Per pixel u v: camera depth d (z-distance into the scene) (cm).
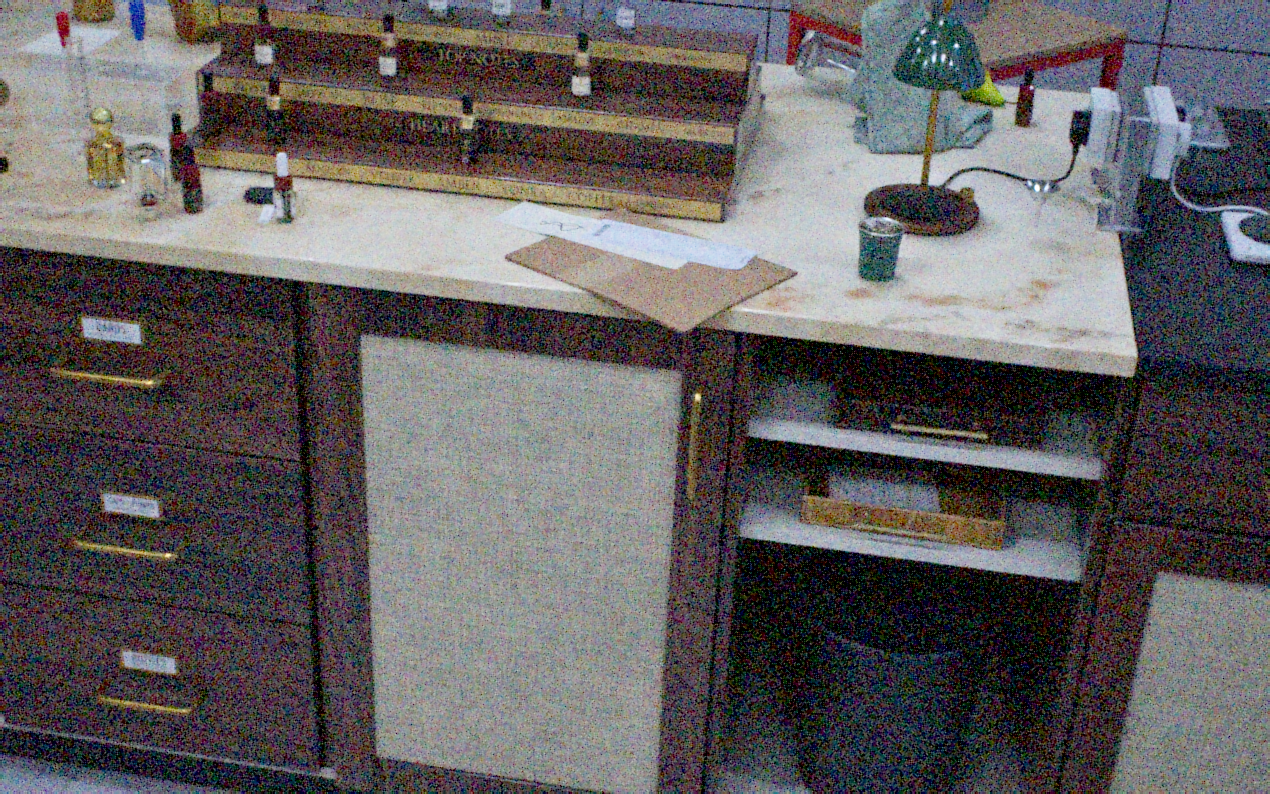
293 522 226.2
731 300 200.1
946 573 247.1
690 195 221.4
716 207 220.6
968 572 244.2
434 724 238.6
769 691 267.5
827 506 217.6
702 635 222.8
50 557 236.4
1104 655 213.2
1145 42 420.3
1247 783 218.8
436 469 219.1
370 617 231.9
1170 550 204.9
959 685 230.8
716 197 221.2
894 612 253.0
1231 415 195.6
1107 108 224.2
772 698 266.0
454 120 231.4
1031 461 207.1
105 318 216.7
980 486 228.3
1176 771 219.9
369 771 243.9
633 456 213.0
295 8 238.5
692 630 222.7
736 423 209.7
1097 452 209.0
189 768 259.4
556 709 233.5
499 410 213.4
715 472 211.2
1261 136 260.3
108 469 227.7
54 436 226.8
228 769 258.1
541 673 231.1
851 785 239.4
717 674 227.5
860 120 255.9
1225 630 209.2
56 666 245.5
